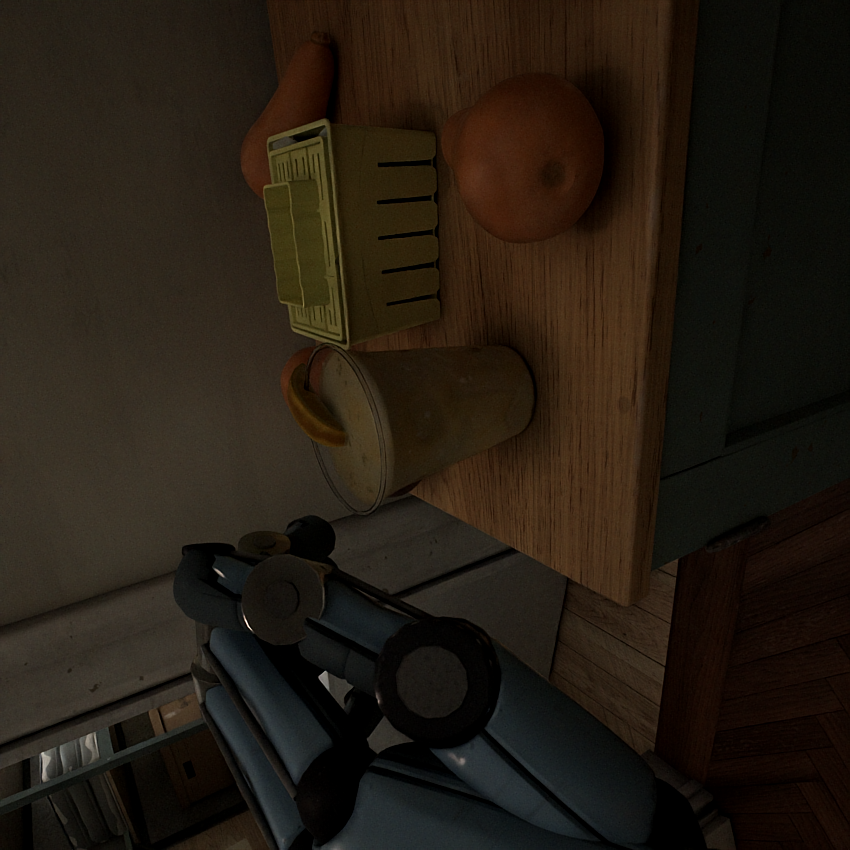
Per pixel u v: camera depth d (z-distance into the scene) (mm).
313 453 704
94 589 634
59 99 486
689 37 245
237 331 617
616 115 268
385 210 377
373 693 121
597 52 267
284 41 506
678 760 1600
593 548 366
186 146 541
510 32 304
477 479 452
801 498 432
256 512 694
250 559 136
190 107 532
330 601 123
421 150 375
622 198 279
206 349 609
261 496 691
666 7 236
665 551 369
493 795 103
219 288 595
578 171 259
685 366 322
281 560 125
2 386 534
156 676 681
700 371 330
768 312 355
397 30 378
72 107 492
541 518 400
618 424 321
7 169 485
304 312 450
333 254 376
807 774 1280
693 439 347
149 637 663
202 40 519
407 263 400
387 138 361
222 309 603
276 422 670
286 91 449
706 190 288
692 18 243
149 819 2586
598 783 100
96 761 2201
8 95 470
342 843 105
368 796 106
